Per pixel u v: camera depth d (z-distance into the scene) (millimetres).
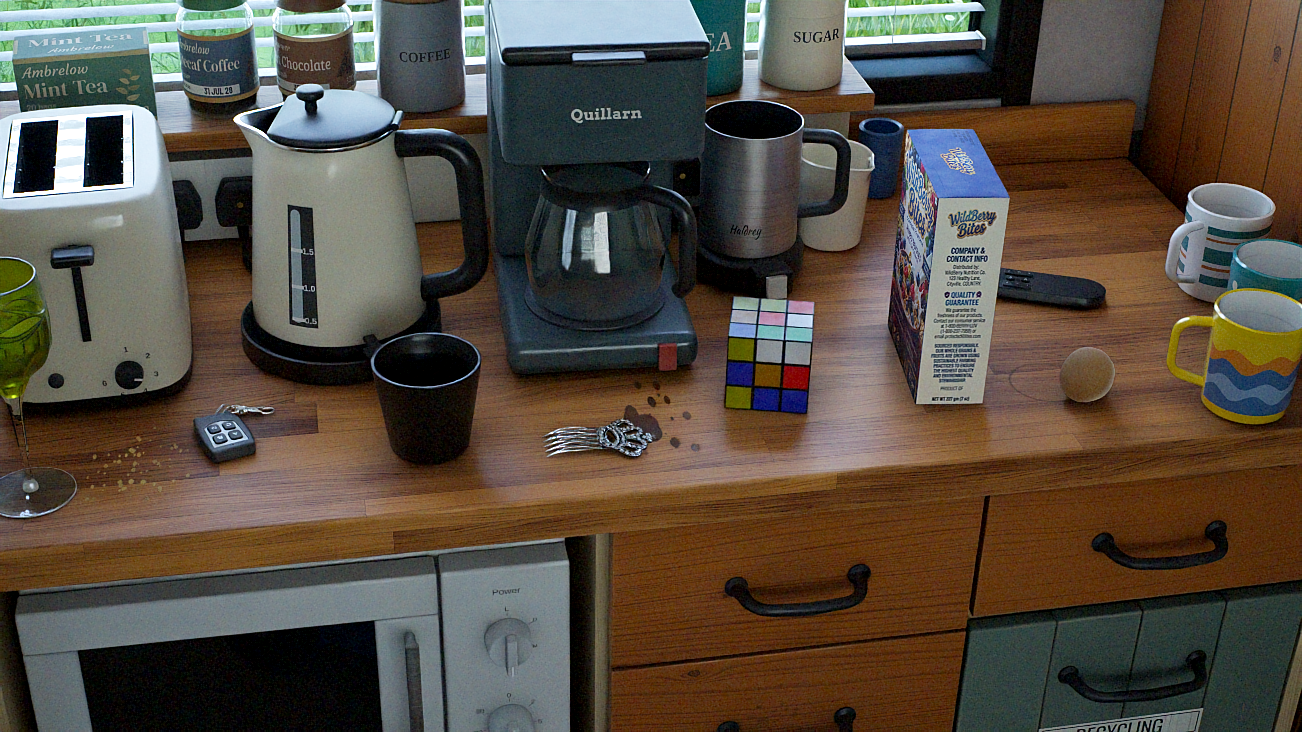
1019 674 1685
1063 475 1544
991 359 1660
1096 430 1560
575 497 1459
